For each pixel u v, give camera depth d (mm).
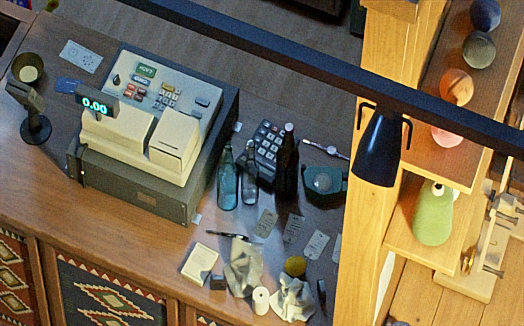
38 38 4686
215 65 5799
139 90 4372
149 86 4390
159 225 4324
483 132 2551
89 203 4360
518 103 4765
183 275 4230
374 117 2687
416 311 4397
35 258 4513
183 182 4238
